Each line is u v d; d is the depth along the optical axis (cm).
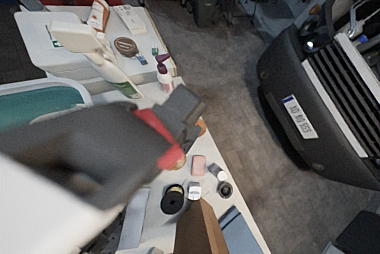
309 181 151.7
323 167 97.7
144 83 46.3
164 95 43.2
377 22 77.4
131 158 5.8
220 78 149.3
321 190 154.0
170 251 32.8
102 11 38.8
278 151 148.5
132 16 41.4
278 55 92.9
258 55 182.7
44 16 29.4
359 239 133.8
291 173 146.2
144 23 45.9
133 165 5.7
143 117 9.9
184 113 11.5
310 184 150.9
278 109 109.1
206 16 147.8
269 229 120.5
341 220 151.7
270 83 107.2
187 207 36.6
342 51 63.2
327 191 156.7
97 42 18.6
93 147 5.4
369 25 76.9
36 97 25.5
